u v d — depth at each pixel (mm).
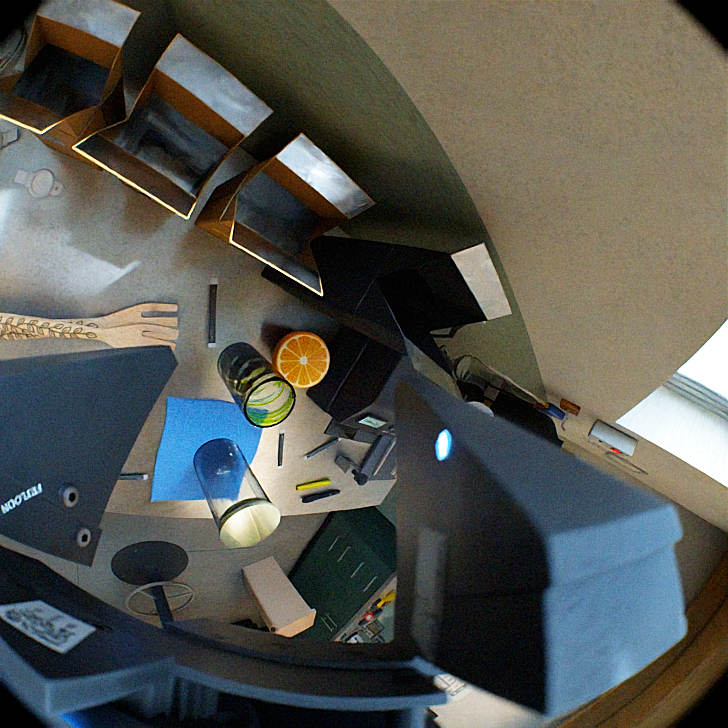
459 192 235
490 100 122
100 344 313
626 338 267
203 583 1847
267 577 2053
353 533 2247
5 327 189
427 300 385
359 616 1912
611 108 77
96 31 55
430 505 54
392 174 261
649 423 554
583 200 151
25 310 220
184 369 415
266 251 212
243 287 430
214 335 423
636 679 614
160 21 100
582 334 342
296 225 333
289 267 228
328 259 331
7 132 104
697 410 459
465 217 269
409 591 55
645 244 140
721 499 429
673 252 123
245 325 458
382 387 483
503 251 288
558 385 681
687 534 1047
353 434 592
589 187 137
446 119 156
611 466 1660
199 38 127
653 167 87
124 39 73
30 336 227
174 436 438
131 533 1288
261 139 291
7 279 188
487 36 79
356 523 2387
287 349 466
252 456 567
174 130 200
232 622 2368
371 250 288
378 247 283
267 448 591
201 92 131
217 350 442
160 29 110
